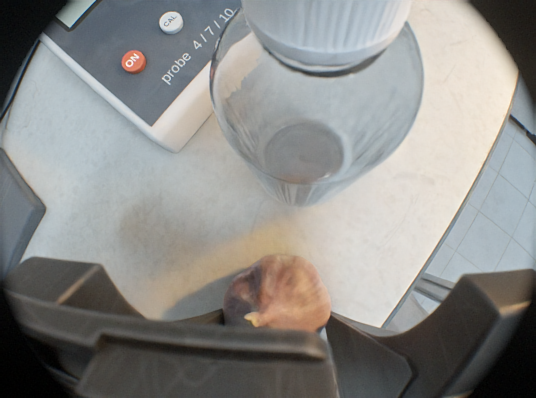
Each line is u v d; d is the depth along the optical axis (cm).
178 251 15.9
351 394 8.8
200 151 16.5
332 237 15.0
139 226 16.3
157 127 13.3
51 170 17.7
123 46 13.1
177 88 13.3
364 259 14.7
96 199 16.9
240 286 12.0
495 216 94.2
